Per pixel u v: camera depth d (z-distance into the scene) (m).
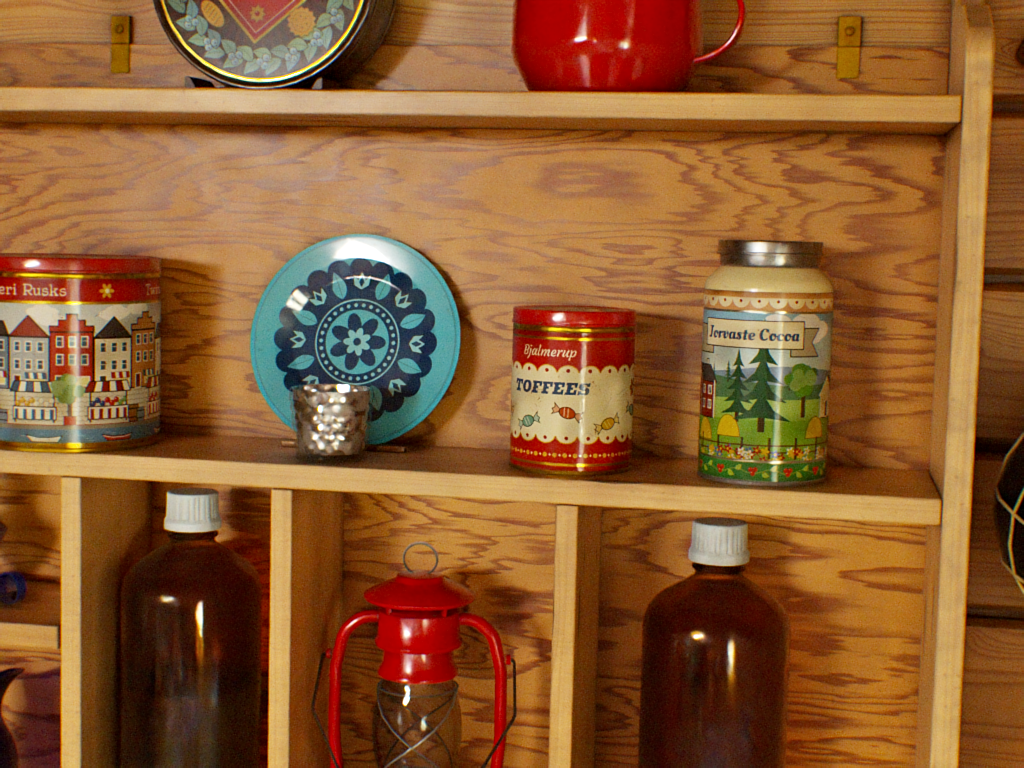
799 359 1.233
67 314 1.314
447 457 1.350
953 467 1.192
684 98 1.208
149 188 1.450
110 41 1.454
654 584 1.396
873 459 1.352
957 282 1.180
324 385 1.352
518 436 1.290
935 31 1.321
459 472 1.270
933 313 1.333
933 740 1.212
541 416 1.271
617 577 1.401
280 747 1.313
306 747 1.359
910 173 1.327
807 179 1.343
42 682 1.512
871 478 1.292
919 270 1.332
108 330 1.330
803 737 1.383
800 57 1.337
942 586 1.201
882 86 1.327
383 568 1.440
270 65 1.340
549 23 1.218
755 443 1.237
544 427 1.270
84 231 1.466
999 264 1.328
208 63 1.349
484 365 1.407
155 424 1.389
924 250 1.330
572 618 1.258
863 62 1.328
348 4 1.325
